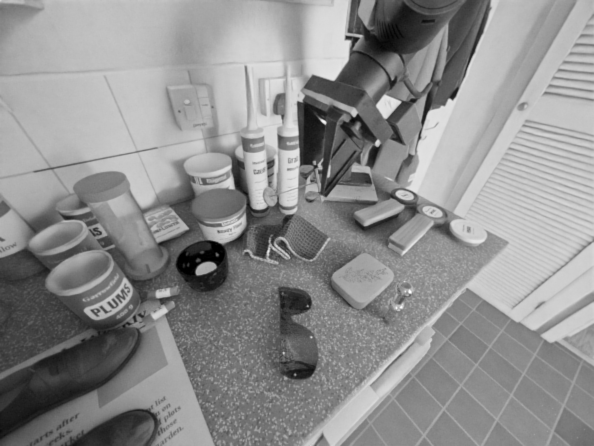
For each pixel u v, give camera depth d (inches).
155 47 17.98
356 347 14.38
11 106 15.37
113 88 17.69
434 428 39.11
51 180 18.52
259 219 23.54
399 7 6.76
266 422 11.57
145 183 22.63
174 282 17.62
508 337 51.07
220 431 11.27
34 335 14.45
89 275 14.85
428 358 47.44
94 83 16.98
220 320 15.47
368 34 9.10
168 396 12.23
